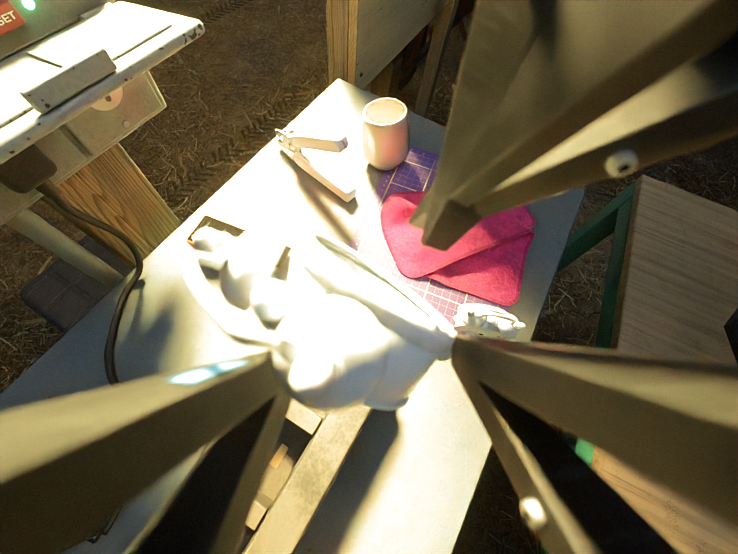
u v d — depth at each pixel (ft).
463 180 0.205
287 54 6.967
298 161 1.546
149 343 1.179
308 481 0.898
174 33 0.691
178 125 5.858
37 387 1.092
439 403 1.160
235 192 1.494
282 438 1.031
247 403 0.212
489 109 0.183
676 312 1.415
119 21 0.725
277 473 0.990
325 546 0.964
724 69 0.168
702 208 1.691
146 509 0.972
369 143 1.437
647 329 1.370
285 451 1.015
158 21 0.711
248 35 7.159
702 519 1.084
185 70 6.513
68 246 1.082
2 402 1.065
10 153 0.547
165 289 1.271
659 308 1.418
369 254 1.391
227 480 0.201
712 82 0.169
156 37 0.685
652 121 0.181
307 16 7.638
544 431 0.216
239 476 0.203
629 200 1.786
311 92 6.495
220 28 7.197
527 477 0.197
